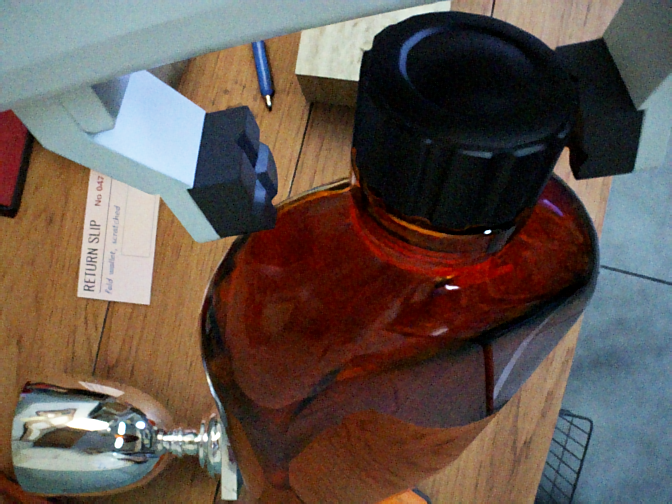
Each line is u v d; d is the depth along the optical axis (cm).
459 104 8.0
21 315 48.4
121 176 9.6
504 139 7.8
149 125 9.8
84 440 38.8
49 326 48.1
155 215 47.9
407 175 8.4
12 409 47.9
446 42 8.6
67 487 39.2
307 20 6.4
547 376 45.2
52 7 6.1
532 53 8.8
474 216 8.9
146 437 40.5
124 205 48.1
